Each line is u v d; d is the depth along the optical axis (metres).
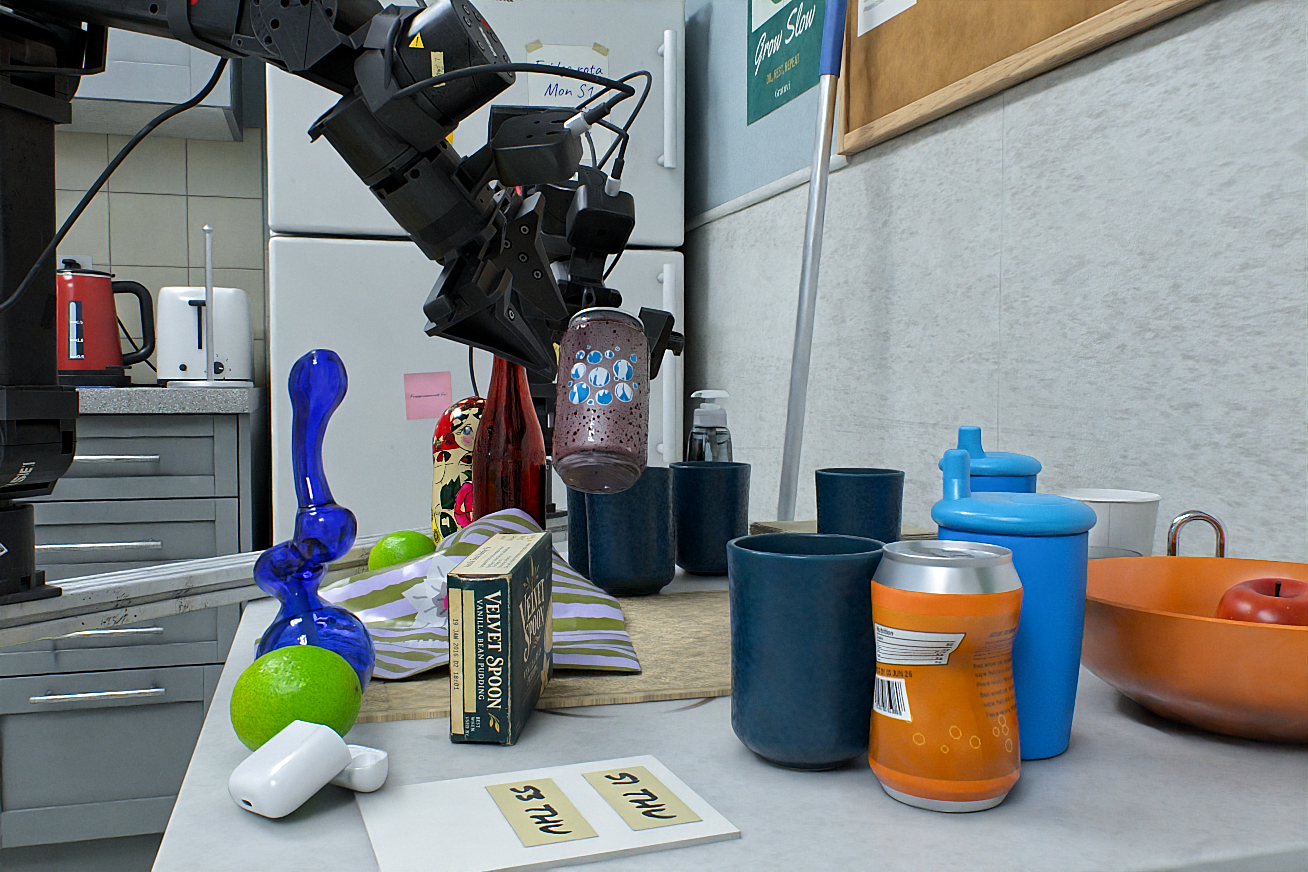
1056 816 0.477
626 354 0.781
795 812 0.481
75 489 1.861
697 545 1.049
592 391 0.763
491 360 1.905
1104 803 0.492
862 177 1.445
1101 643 0.593
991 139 1.165
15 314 0.756
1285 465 0.812
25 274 0.762
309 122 1.805
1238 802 0.494
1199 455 0.892
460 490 1.013
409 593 0.830
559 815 0.468
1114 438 0.988
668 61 1.906
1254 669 0.534
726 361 1.944
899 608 0.481
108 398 1.832
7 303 0.739
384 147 0.664
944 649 0.481
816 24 1.570
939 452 1.271
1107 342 0.996
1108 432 0.996
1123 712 0.629
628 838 0.446
